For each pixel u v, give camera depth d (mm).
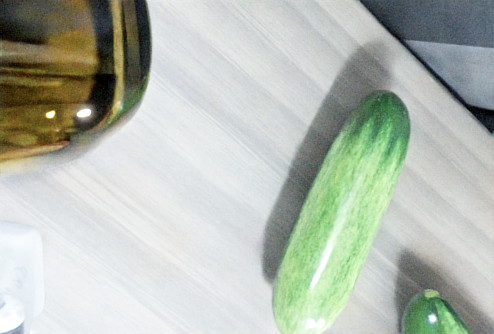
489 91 474
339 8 460
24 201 412
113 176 426
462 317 510
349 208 441
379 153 444
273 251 462
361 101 457
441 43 458
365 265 483
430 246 497
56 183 417
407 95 481
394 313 493
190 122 437
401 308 495
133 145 428
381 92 457
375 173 443
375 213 445
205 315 452
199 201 444
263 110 451
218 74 440
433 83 486
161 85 430
